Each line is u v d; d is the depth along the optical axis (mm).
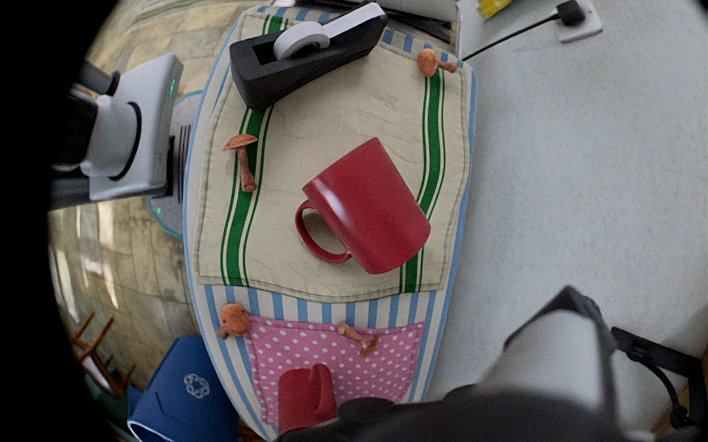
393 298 265
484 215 351
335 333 234
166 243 607
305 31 117
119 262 371
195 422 247
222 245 164
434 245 281
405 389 303
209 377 533
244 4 531
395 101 228
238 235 171
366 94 212
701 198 55
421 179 259
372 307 253
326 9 178
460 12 262
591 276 178
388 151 235
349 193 145
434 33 251
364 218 153
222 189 158
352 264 234
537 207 258
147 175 170
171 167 443
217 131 144
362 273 241
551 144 235
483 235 350
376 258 169
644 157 119
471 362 330
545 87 232
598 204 177
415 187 256
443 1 196
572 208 209
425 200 265
